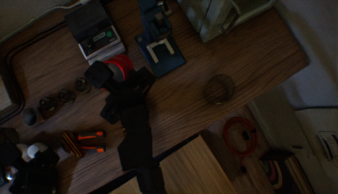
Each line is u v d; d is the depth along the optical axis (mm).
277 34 886
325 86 878
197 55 877
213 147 1728
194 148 862
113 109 602
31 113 817
